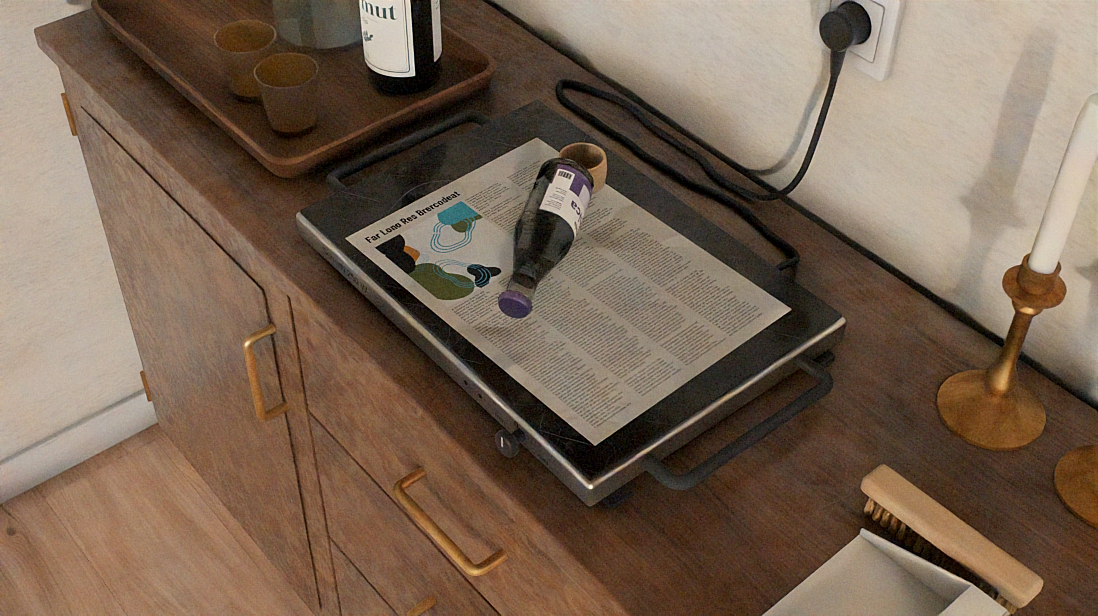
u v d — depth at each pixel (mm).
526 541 1131
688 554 1046
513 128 1379
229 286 1459
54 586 2023
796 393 1169
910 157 1222
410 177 1319
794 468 1109
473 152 1349
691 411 1100
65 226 1939
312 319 1266
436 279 1212
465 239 1252
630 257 1235
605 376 1127
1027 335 1206
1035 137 1104
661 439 1085
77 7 1763
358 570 1565
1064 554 1049
